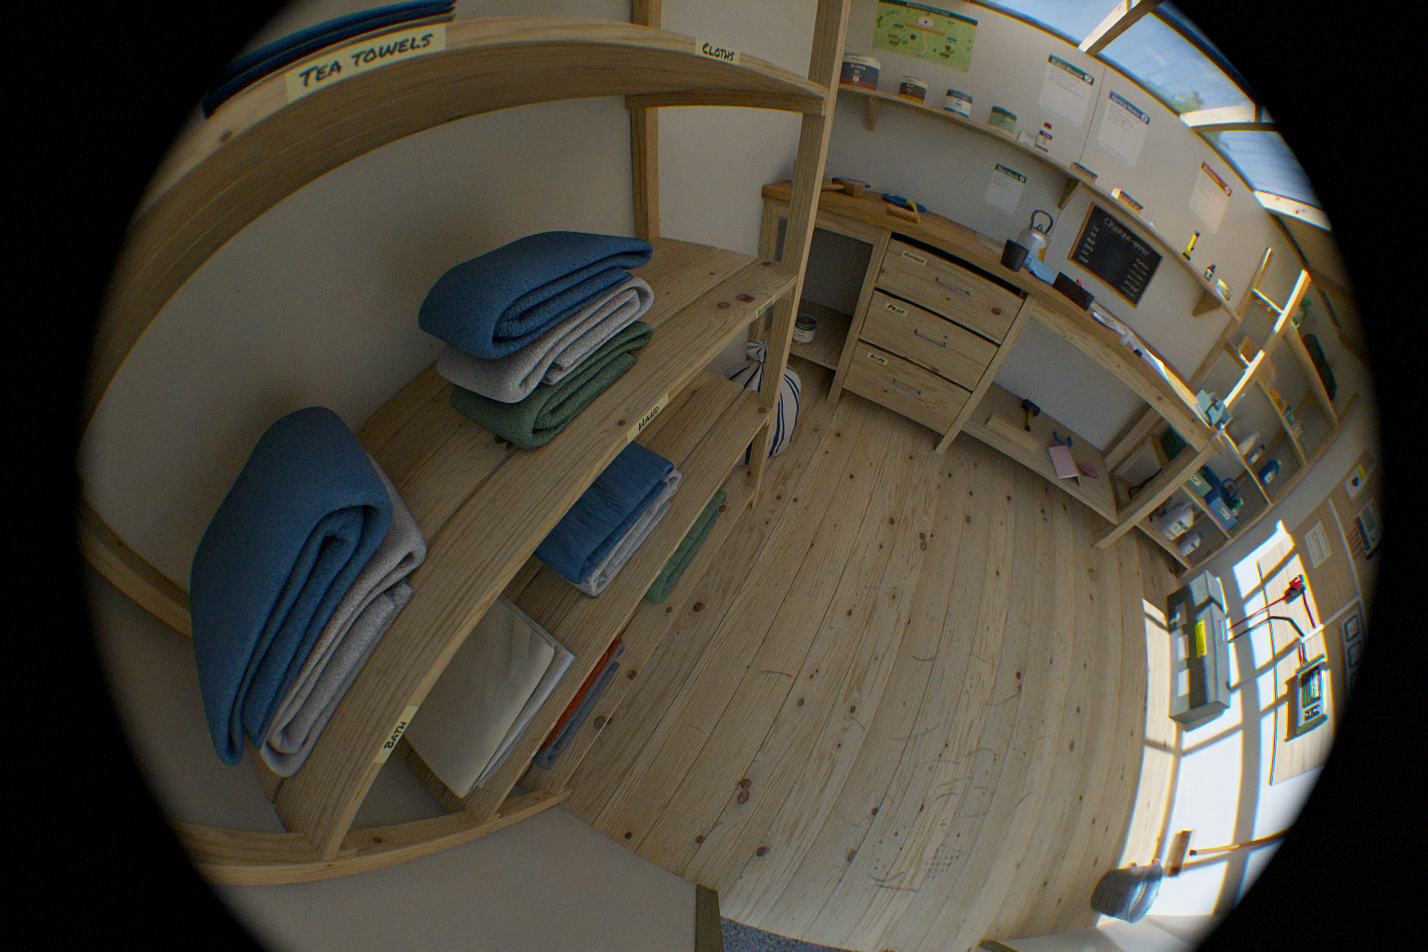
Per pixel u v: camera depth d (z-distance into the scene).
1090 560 1.274
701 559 1.072
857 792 0.806
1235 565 0.714
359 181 0.194
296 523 0.138
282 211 0.121
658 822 0.742
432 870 0.218
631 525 0.613
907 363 1.358
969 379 1.248
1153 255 0.678
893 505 1.391
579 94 0.328
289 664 0.127
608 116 0.452
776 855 0.696
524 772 0.679
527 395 0.310
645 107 0.450
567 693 0.525
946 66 0.671
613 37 0.106
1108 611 1.114
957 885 0.568
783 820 0.761
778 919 0.563
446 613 0.250
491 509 0.312
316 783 0.120
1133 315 0.936
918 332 1.237
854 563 1.240
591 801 0.755
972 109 0.777
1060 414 1.537
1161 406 0.756
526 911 0.258
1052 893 0.426
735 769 0.849
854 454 1.530
